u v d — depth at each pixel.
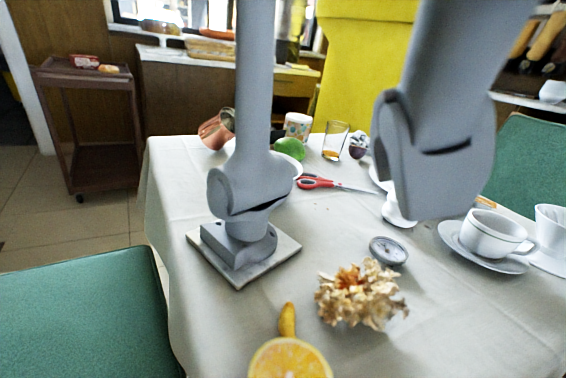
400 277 0.422
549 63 2.000
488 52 0.173
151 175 0.636
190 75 1.671
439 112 0.211
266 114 0.321
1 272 1.173
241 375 0.270
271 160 0.357
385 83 1.327
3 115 2.613
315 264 0.421
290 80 1.970
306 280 0.390
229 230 0.393
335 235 0.492
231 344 0.295
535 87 2.156
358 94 1.445
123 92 2.069
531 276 0.472
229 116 0.711
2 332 0.522
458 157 0.235
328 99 1.610
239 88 0.306
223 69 1.734
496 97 1.923
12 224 1.418
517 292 0.432
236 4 0.275
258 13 0.269
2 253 1.256
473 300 0.403
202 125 0.703
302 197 0.592
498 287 0.435
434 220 0.588
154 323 0.580
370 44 1.329
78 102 1.984
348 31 1.392
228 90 1.820
